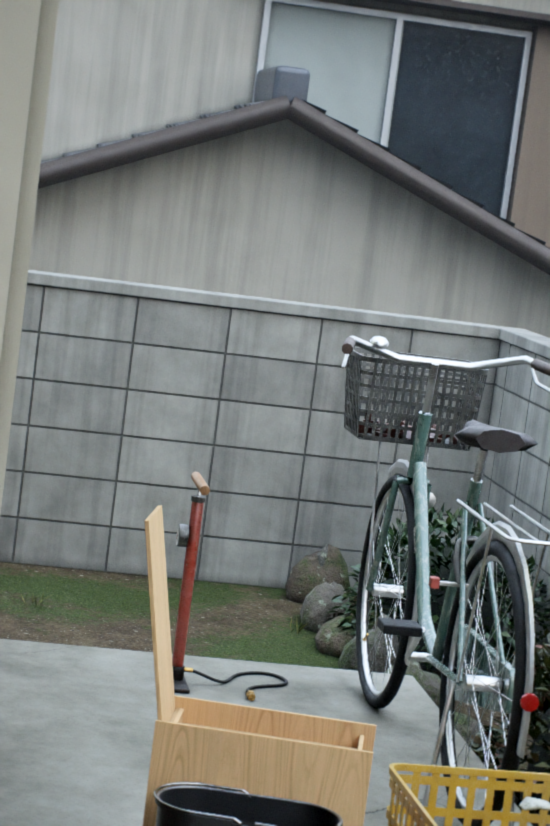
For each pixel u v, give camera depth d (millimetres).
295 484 8839
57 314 8587
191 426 8737
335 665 7618
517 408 8514
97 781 4726
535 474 8155
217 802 3739
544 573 7893
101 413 8672
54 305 8580
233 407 8752
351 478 8871
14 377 456
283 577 8888
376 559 5636
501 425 8729
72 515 8715
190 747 3789
